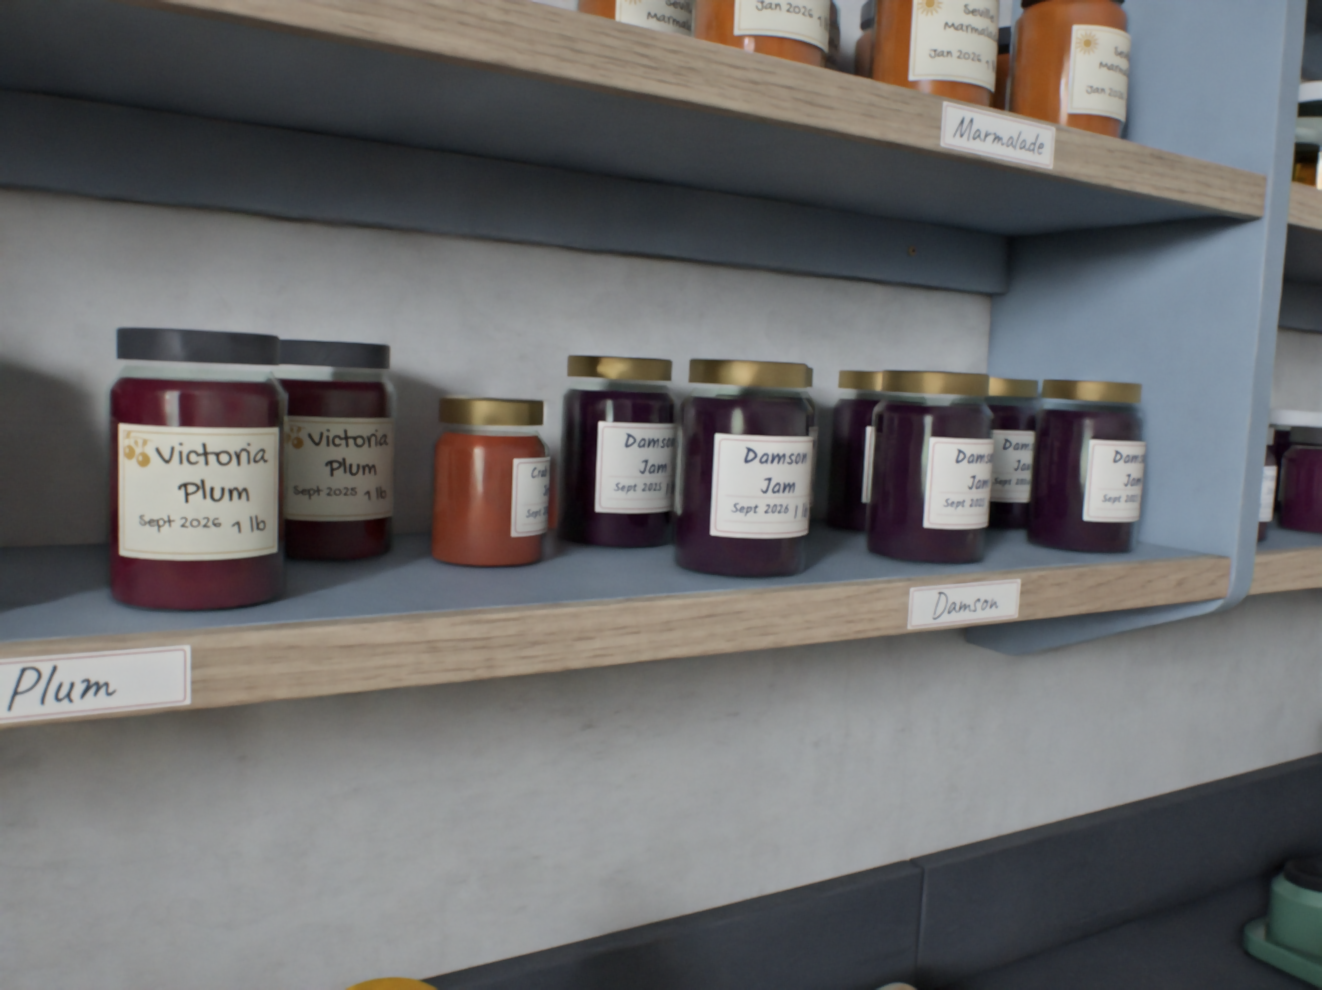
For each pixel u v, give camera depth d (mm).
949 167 632
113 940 626
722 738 832
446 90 508
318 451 560
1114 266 821
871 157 615
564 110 537
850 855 913
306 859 678
